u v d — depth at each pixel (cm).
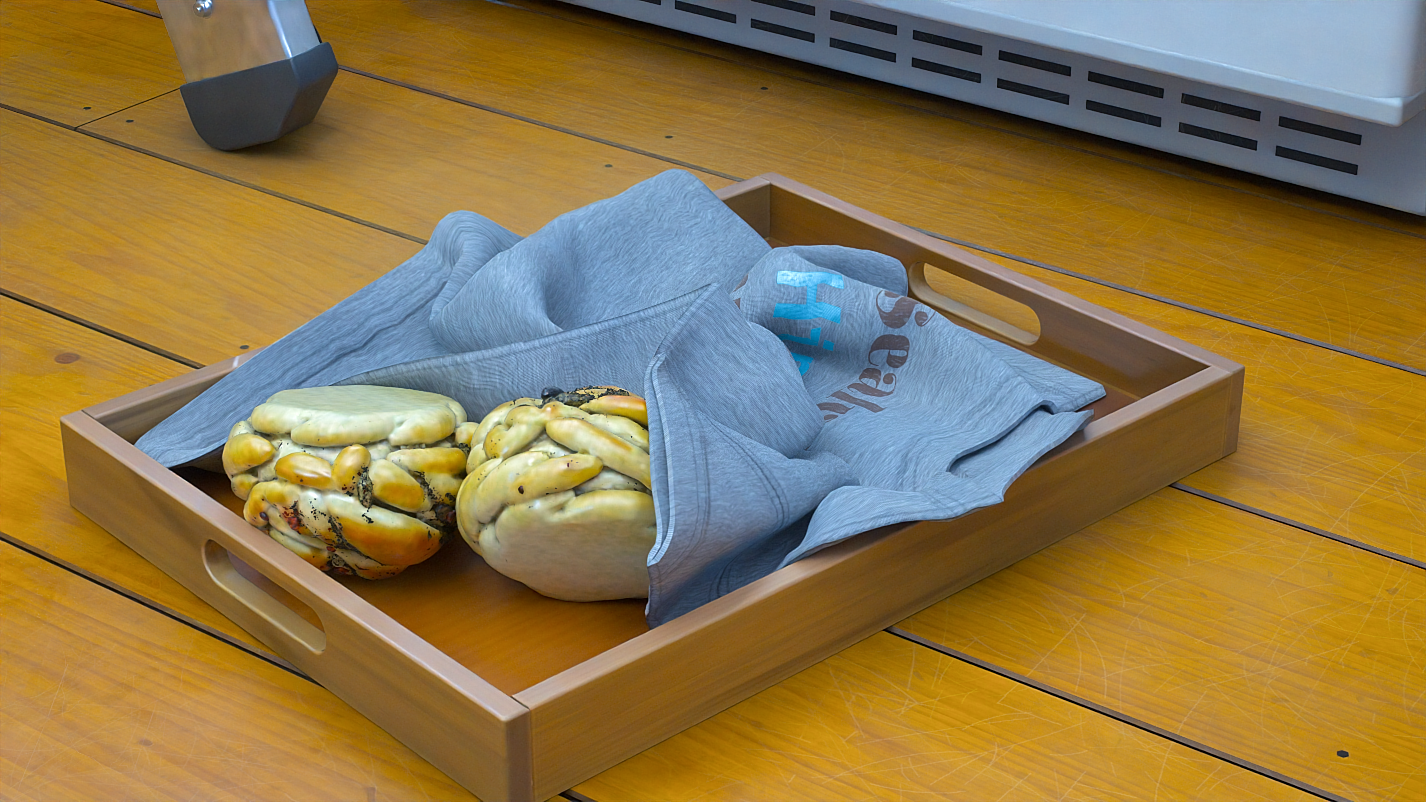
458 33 177.4
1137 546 116.5
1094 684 106.7
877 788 100.2
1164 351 124.5
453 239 129.2
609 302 129.3
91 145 159.1
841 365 123.8
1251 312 138.3
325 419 106.4
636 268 131.0
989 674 107.3
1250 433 126.1
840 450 117.9
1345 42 136.8
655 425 103.7
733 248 134.8
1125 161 157.4
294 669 107.8
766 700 105.5
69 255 144.5
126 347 134.4
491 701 97.4
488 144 159.4
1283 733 103.6
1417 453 124.4
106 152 158.1
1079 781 100.6
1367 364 132.8
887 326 122.0
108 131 161.2
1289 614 111.5
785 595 104.9
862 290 122.2
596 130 161.5
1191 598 112.6
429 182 154.0
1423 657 108.5
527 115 163.7
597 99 166.3
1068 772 101.2
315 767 101.4
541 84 168.7
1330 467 123.1
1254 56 140.3
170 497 111.5
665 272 131.3
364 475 105.4
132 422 119.1
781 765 101.5
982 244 146.1
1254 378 131.4
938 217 149.5
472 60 172.7
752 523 105.5
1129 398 126.8
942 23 161.1
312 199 151.7
